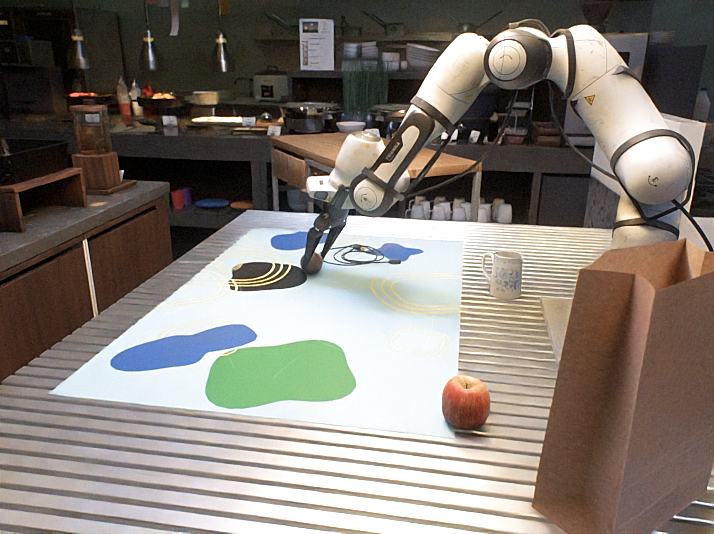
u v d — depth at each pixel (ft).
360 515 2.514
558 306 4.418
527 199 11.128
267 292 4.742
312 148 8.653
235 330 4.094
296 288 4.827
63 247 5.471
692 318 2.118
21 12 19.317
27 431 3.010
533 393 3.378
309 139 9.532
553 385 3.462
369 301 4.589
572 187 10.531
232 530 2.400
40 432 3.003
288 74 12.532
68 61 13.474
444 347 3.886
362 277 5.075
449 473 2.752
